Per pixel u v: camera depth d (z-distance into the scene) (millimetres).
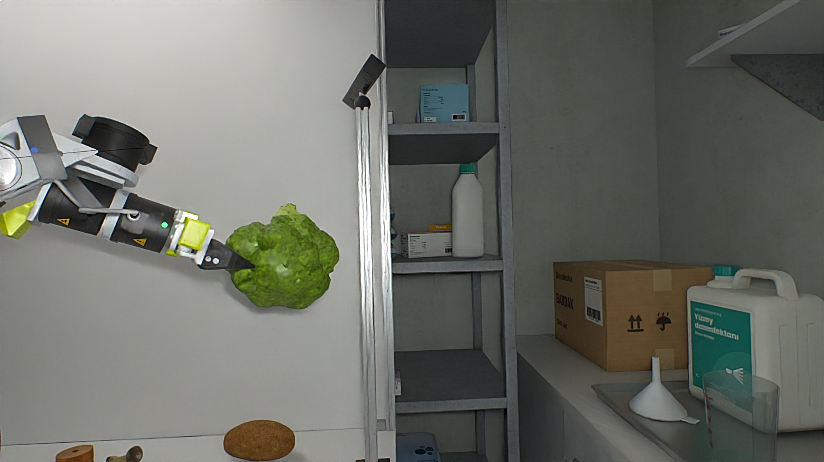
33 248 849
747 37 835
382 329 881
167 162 863
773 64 920
